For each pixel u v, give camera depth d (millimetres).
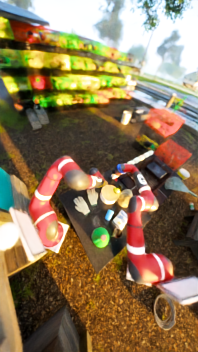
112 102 4948
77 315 797
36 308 781
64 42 2429
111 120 3502
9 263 529
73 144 2328
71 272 995
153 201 610
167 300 934
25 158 1853
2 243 281
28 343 600
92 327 760
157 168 1493
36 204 566
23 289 845
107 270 1051
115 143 2621
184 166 2495
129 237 532
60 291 887
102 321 793
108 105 4532
